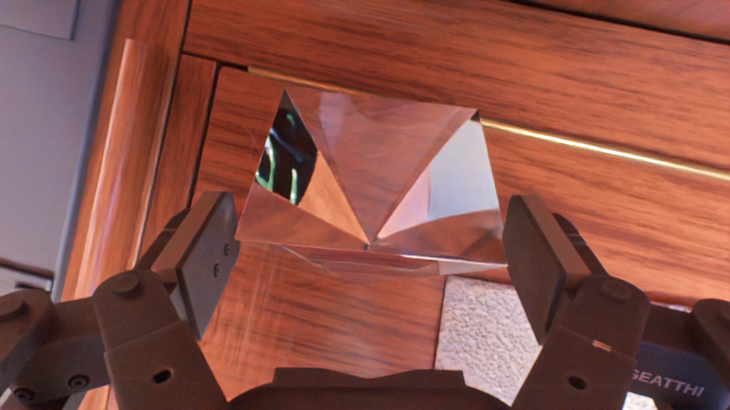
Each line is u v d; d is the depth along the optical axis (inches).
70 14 10.36
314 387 2.70
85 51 10.52
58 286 10.96
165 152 10.88
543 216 4.40
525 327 10.20
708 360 3.04
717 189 9.88
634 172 10.00
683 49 9.80
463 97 10.23
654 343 3.21
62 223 10.76
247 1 10.54
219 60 10.73
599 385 2.44
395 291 10.57
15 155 10.78
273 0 10.49
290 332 10.83
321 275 10.70
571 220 10.16
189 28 10.69
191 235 4.07
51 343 3.18
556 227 4.23
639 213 10.03
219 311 10.95
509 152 10.20
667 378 3.29
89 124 10.67
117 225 10.27
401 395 2.64
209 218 4.33
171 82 10.82
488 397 2.66
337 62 10.43
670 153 9.92
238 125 10.70
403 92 10.34
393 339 10.62
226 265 4.79
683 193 9.94
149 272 3.55
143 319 3.11
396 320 10.60
